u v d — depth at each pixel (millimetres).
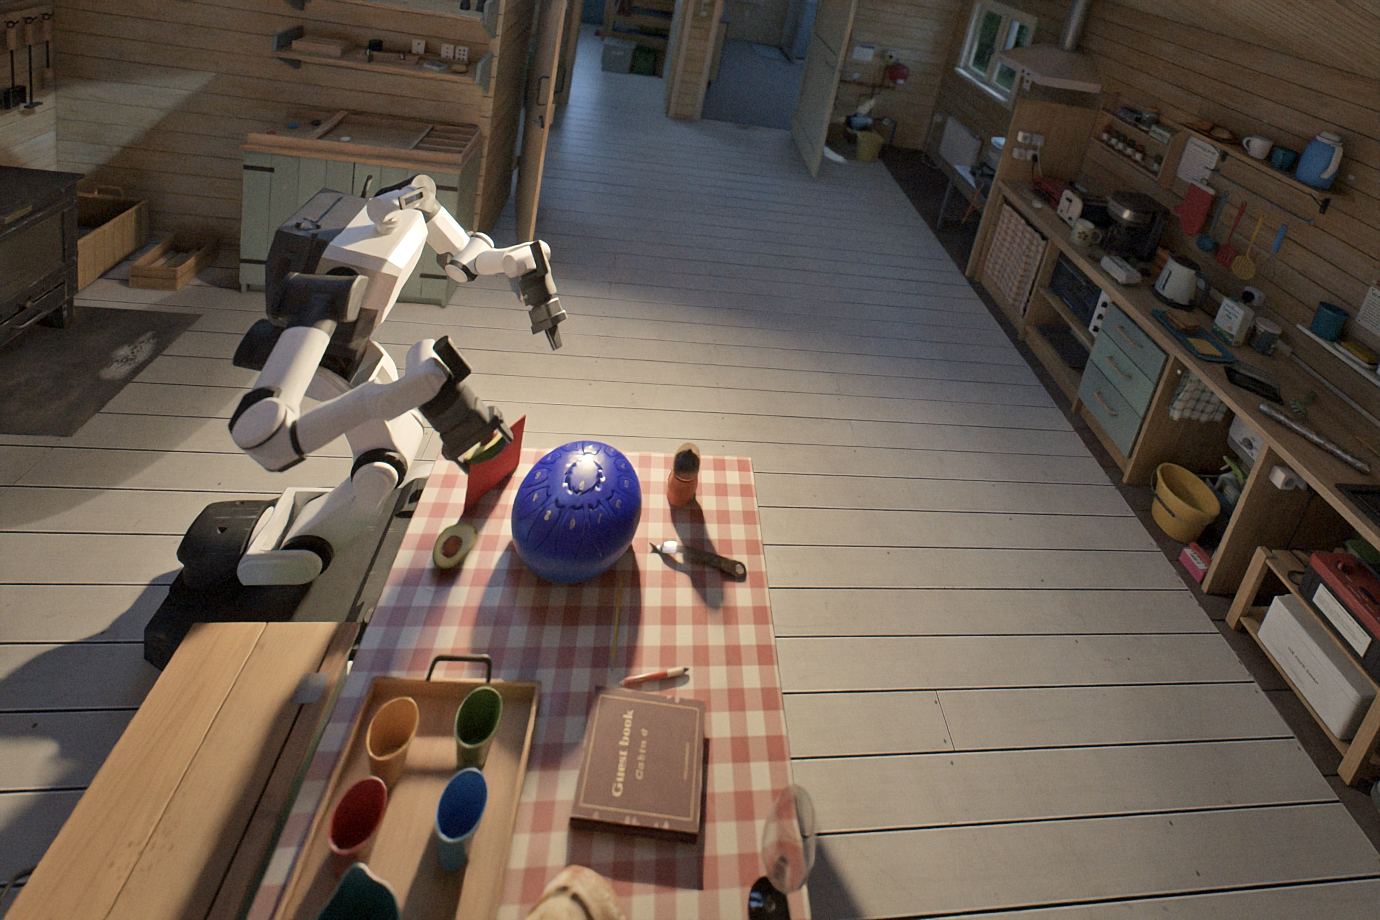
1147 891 1536
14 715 1465
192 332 2576
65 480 1960
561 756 1071
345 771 1004
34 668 1546
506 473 1526
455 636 1204
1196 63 3336
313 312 1265
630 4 6761
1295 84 2815
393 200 1500
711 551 1447
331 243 1433
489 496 1473
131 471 2021
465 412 1208
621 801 1019
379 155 2765
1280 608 2073
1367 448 2180
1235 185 3010
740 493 1599
